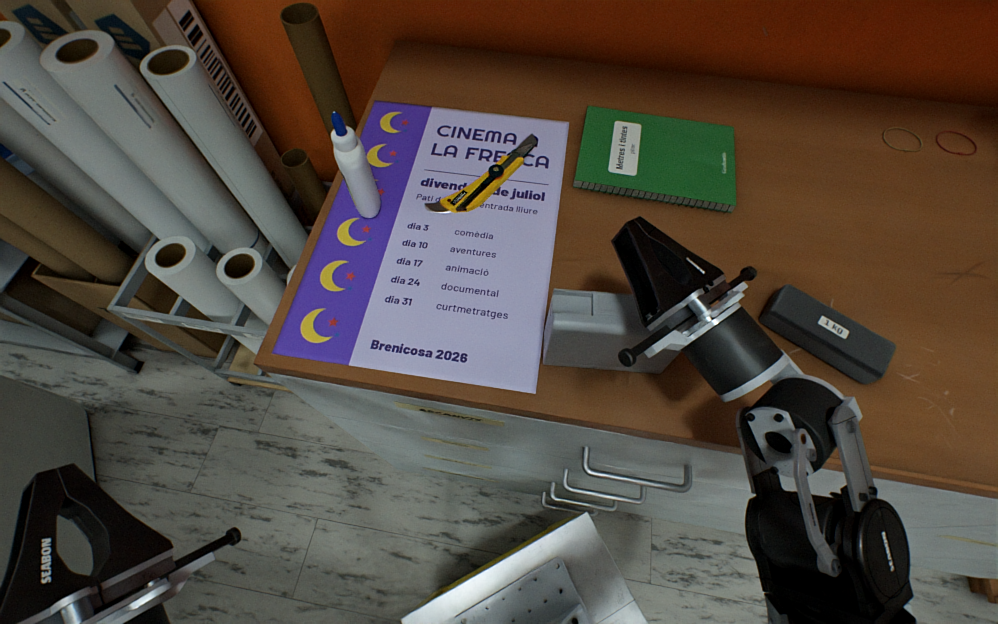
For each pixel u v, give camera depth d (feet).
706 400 1.586
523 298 1.765
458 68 2.380
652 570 3.934
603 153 2.048
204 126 2.214
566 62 2.404
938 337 1.696
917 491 1.615
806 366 1.643
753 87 2.319
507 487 3.784
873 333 1.597
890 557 0.964
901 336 1.698
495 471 3.050
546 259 1.847
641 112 2.235
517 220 1.935
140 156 2.431
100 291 3.552
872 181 2.038
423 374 1.626
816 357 1.659
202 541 4.026
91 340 4.223
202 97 2.118
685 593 3.858
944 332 1.705
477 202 1.941
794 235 1.904
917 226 1.926
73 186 3.105
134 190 2.828
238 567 3.936
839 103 2.267
